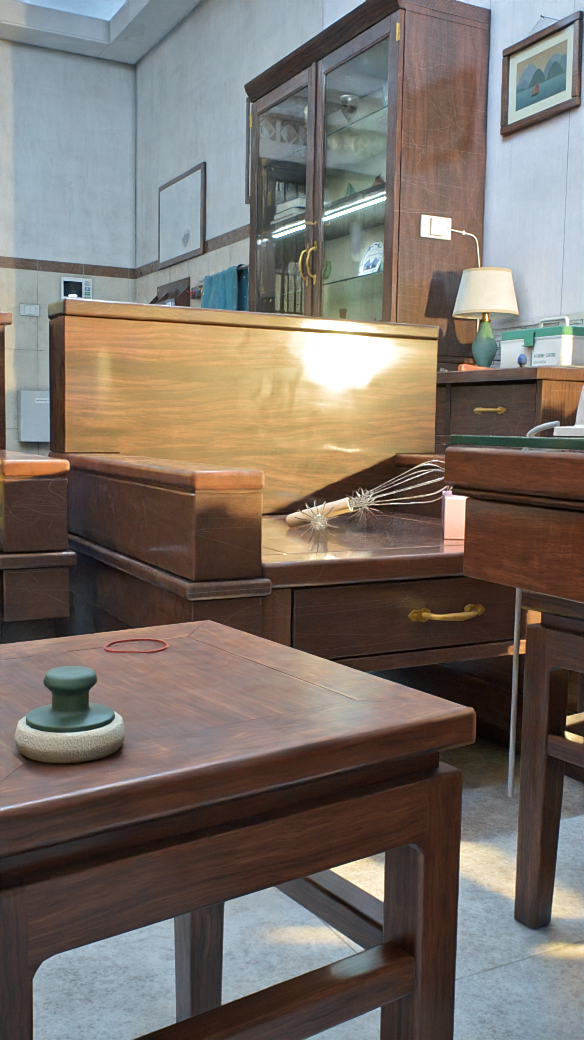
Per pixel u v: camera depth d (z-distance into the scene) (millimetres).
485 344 3148
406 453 2079
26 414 6229
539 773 1107
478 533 978
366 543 1504
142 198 6410
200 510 1219
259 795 541
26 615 1471
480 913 1162
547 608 1081
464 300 3119
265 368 1905
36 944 475
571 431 964
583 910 1174
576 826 1421
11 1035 472
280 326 1908
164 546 1309
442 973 644
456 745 626
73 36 5983
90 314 1734
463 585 1434
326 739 567
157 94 6112
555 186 3049
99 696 644
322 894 722
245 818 553
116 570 1493
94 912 492
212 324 1847
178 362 1822
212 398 1860
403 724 600
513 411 2546
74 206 6343
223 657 757
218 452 1876
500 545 949
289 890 757
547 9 3057
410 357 2058
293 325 1920
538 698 1104
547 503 875
